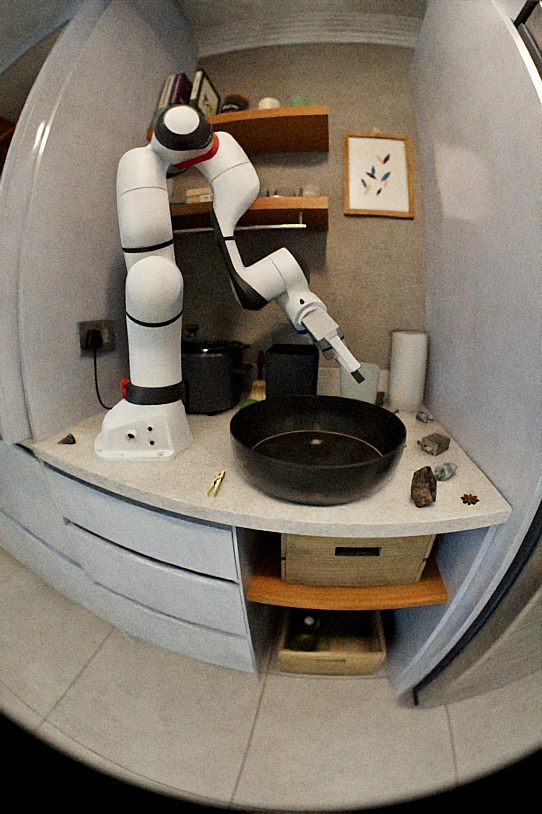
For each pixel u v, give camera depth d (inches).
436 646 13.67
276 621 29.27
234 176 21.92
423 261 35.47
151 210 18.89
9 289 15.74
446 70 20.54
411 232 35.40
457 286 25.47
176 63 31.15
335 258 36.77
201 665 19.18
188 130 17.74
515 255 15.54
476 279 21.47
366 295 36.63
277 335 38.26
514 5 9.33
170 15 24.74
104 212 25.44
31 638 11.16
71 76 15.12
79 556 18.23
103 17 14.51
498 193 16.78
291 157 36.46
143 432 19.28
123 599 18.30
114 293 28.71
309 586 18.08
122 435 18.63
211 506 14.64
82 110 18.33
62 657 11.29
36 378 17.96
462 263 24.19
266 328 38.37
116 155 25.30
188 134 17.86
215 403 28.49
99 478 15.51
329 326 23.28
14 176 14.08
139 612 18.01
